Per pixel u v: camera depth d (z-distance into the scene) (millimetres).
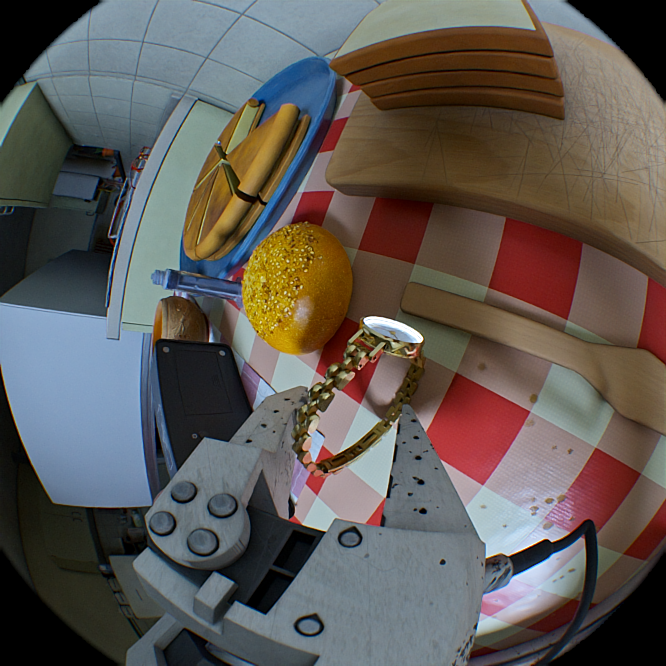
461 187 79
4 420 664
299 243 120
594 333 56
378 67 70
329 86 135
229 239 227
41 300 464
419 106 91
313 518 136
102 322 634
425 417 100
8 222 613
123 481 807
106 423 715
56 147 313
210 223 214
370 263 127
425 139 89
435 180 86
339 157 125
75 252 1205
